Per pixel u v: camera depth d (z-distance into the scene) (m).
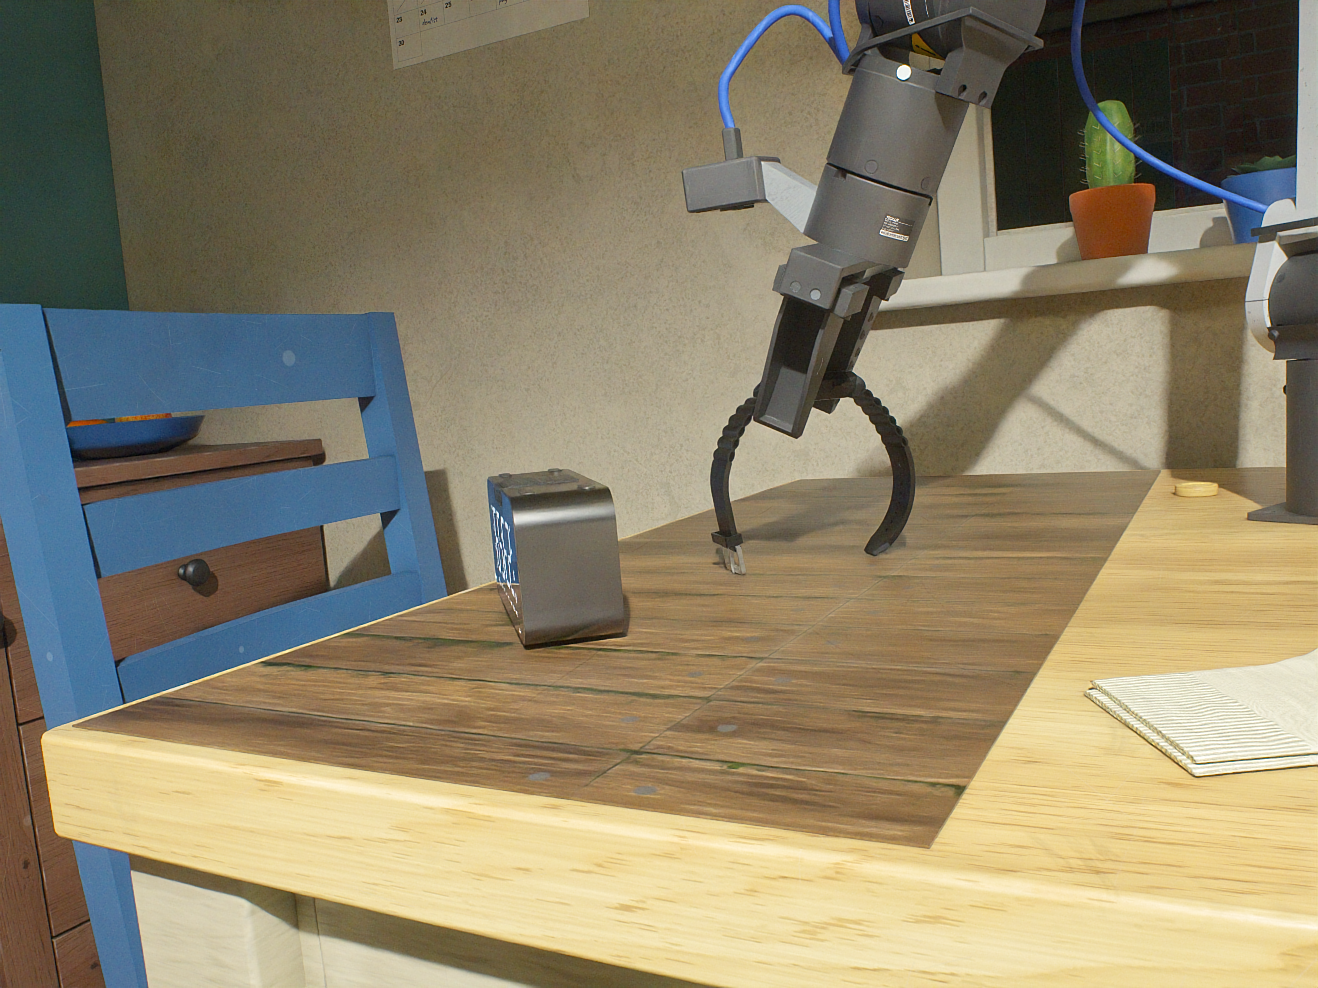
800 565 0.597
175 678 0.776
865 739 0.317
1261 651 0.372
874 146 0.517
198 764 0.349
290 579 1.481
